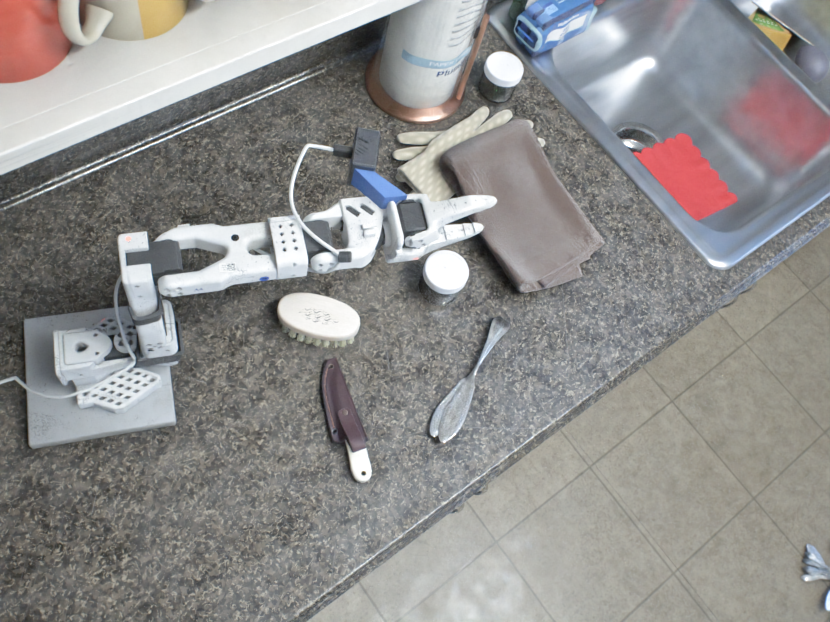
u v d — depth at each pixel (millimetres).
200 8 603
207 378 919
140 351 843
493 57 1150
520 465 1906
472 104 1174
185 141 1052
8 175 934
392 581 1735
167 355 828
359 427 910
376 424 934
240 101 1094
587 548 1849
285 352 951
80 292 935
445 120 1151
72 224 971
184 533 842
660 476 1962
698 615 1831
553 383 1001
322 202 1052
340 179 1073
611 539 1870
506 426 964
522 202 1064
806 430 2098
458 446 942
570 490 1903
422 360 981
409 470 918
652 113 1477
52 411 855
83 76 556
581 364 1020
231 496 868
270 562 846
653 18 1437
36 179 970
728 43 1391
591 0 1212
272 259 713
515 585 1782
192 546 838
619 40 1426
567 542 1847
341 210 742
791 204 1204
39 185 980
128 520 837
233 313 960
